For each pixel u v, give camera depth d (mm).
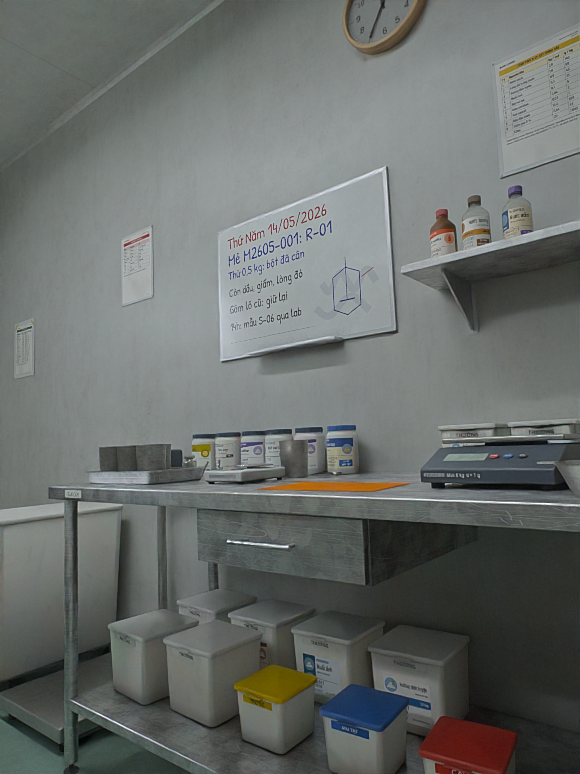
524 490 994
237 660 1501
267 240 2111
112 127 2865
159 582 2318
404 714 1248
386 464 1749
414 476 1495
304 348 1984
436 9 1722
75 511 1705
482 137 1606
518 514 825
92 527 2399
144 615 1783
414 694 1360
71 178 3106
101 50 2664
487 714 1444
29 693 1980
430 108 1717
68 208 3110
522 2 1553
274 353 2073
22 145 3454
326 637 1524
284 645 1674
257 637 1558
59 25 2498
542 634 1435
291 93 2088
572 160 1449
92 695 1649
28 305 3356
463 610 1569
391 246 1771
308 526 1095
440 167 1685
